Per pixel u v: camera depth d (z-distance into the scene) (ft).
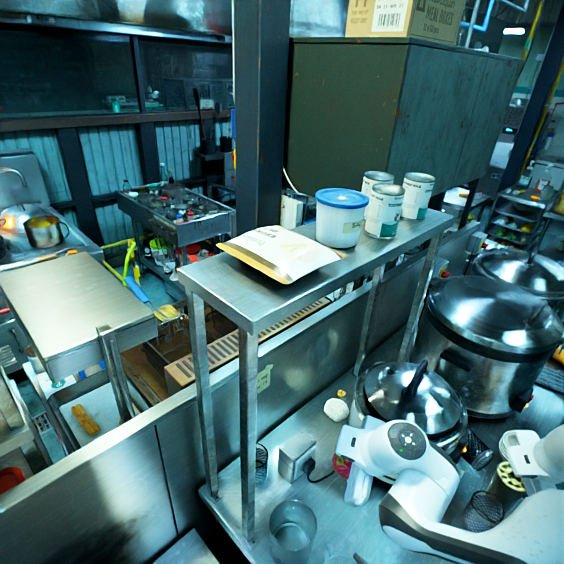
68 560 2.694
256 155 4.466
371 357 5.262
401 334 5.758
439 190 5.206
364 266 2.451
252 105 4.230
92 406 3.906
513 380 4.001
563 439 2.457
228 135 13.759
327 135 4.299
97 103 16.951
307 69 4.187
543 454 2.657
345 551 3.115
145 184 12.073
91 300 2.825
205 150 12.495
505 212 12.283
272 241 2.220
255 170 4.570
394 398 3.381
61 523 2.501
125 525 3.005
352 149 4.125
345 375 4.927
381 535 3.241
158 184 11.266
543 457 2.656
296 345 3.809
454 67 4.102
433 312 4.331
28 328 2.500
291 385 4.088
